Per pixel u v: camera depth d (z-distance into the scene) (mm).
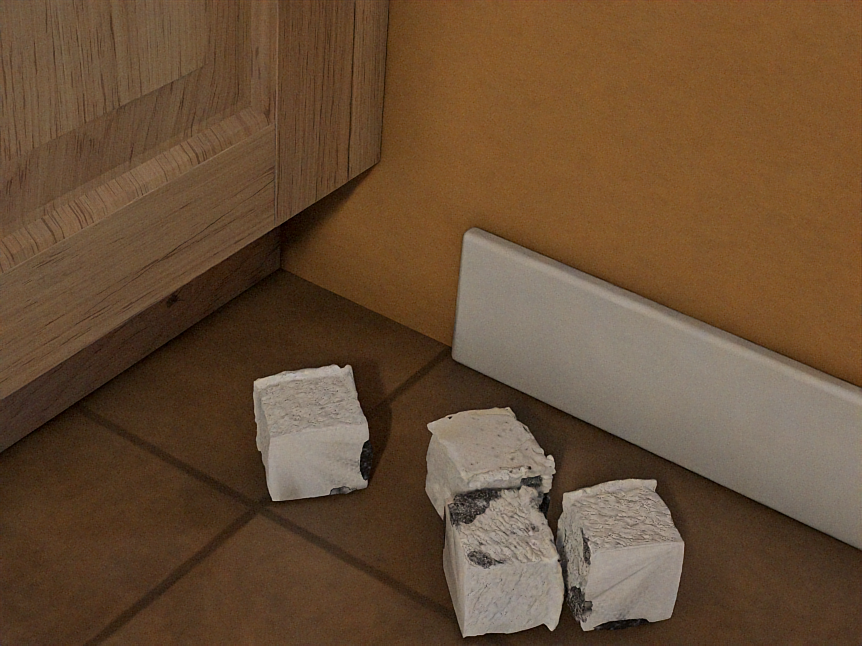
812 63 639
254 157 704
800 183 668
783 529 739
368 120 780
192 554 697
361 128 777
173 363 814
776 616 690
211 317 851
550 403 802
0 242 593
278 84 697
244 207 713
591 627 672
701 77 673
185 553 697
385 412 792
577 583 669
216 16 645
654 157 707
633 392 765
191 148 668
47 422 767
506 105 743
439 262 819
